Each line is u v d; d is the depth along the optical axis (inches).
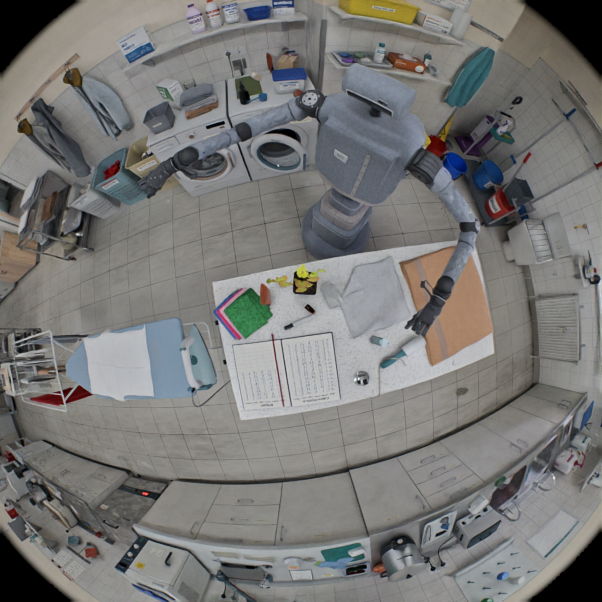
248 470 67.36
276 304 36.64
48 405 68.67
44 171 38.48
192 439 68.32
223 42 29.29
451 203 26.34
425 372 35.55
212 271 72.35
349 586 25.92
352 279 36.28
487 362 68.96
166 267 72.69
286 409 35.44
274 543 34.87
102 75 21.74
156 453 67.73
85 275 73.20
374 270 36.69
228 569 28.81
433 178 23.97
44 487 30.69
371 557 31.11
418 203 73.42
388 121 21.80
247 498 55.01
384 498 45.06
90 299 72.39
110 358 35.45
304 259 72.26
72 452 66.67
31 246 66.64
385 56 30.21
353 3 12.62
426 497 39.60
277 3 17.71
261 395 35.33
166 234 73.58
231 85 42.16
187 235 73.39
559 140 27.56
